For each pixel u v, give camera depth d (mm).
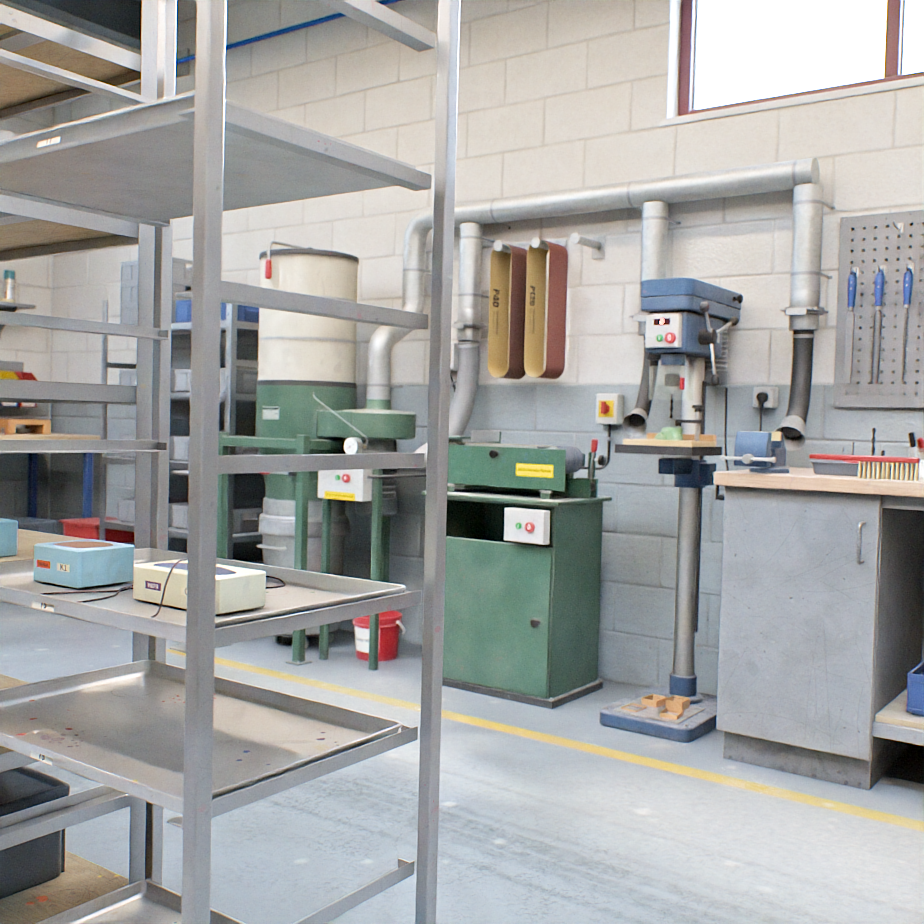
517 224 4355
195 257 1124
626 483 4073
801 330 3539
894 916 2172
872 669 2874
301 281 4388
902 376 3380
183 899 1151
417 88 4661
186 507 5041
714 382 3438
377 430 4245
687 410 3620
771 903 2217
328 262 4413
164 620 1187
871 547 2870
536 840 2519
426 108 4633
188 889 1145
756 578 3065
